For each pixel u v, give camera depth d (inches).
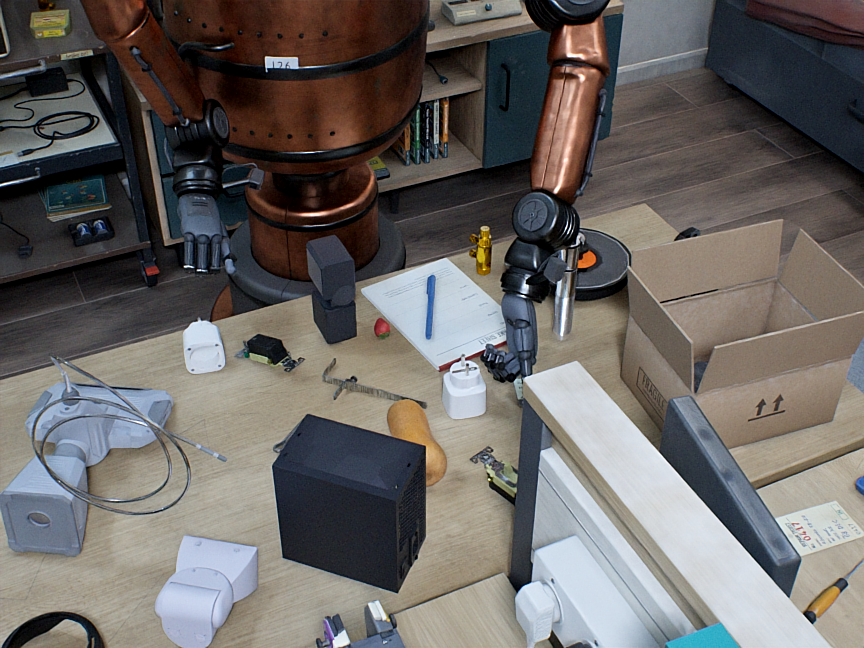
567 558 40.20
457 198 127.83
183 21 61.25
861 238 122.08
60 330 109.14
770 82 138.64
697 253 57.53
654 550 35.87
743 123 141.69
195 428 57.32
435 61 122.68
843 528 51.82
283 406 58.62
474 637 45.78
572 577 39.55
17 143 103.44
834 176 131.97
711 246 57.63
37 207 114.84
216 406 58.59
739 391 53.83
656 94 147.58
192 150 60.08
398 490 46.14
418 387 59.82
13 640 46.35
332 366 60.82
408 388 59.75
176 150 60.57
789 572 40.56
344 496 46.69
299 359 60.01
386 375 60.55
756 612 33.49
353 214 71.81
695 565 34.84
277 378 60.31
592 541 39.85
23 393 59.28
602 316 64.60
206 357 60.84
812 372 54.88
